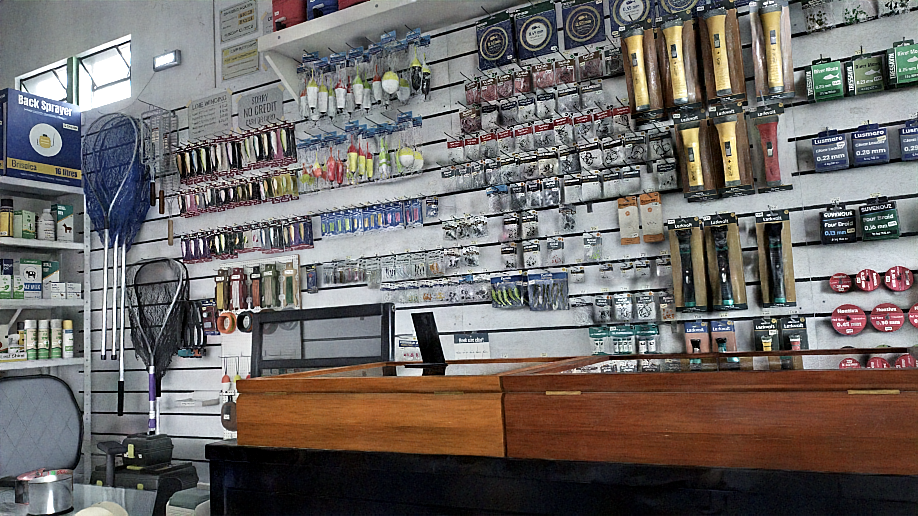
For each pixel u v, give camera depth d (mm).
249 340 3256
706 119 2282
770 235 2142
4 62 4482
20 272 3612
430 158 2859
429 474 836
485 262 2708
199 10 3620
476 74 2779
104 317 3515
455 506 818
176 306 3404
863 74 2082
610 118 2464
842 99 2151
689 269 2213
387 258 2890
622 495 724
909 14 2080
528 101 2632
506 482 788
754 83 2277
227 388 3252
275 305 3122
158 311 3471
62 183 3790
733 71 2212
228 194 3342
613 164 2475
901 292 2046
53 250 3984
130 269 3724
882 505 615
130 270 3573
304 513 927
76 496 1825
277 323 1963
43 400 3012
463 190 2775
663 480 701
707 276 2285
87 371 3781
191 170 3471
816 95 2122
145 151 3726
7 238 3488
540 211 2610
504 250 2639
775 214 2220
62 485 1618
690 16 2255
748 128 2277
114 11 3964
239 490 986
